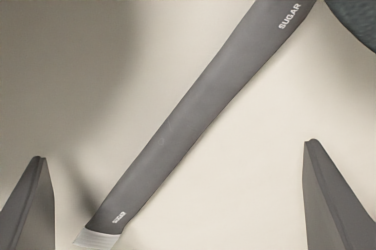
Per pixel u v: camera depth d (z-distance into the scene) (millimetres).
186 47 141
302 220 213
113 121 156
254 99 159
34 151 160
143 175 165
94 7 127
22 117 149
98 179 174
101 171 172
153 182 168
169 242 209
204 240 212
